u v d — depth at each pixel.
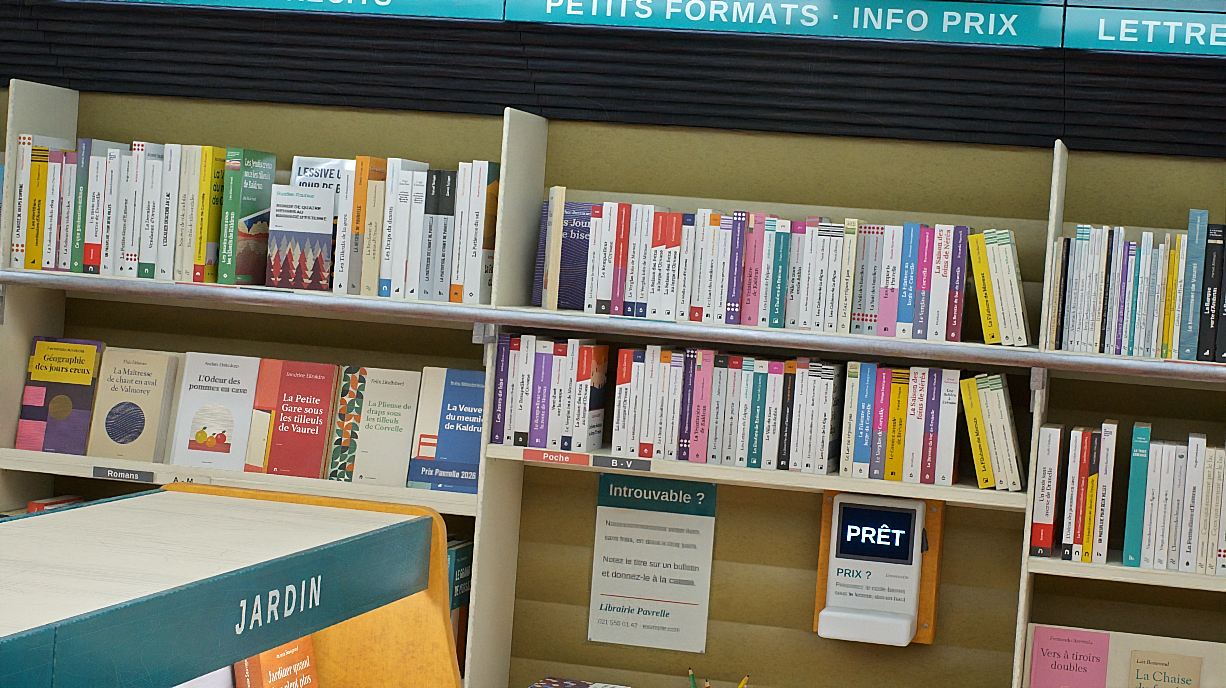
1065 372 3.953
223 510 2.754
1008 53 3.752
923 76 3.840
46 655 1.877
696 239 3.885
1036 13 3.662
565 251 4.098
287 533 2.587
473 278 3.966
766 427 3.846
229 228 4.062
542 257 4.105
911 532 3.893
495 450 3.940
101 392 4.174
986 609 3.992
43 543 2.370
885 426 3.802
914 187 4.009
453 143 4.200
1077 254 3.737
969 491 3.755
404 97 4.165
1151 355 3.698
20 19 4.214
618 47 3.931
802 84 3.940
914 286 3.791
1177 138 3.852
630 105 4.066
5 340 4.171
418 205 3.986
